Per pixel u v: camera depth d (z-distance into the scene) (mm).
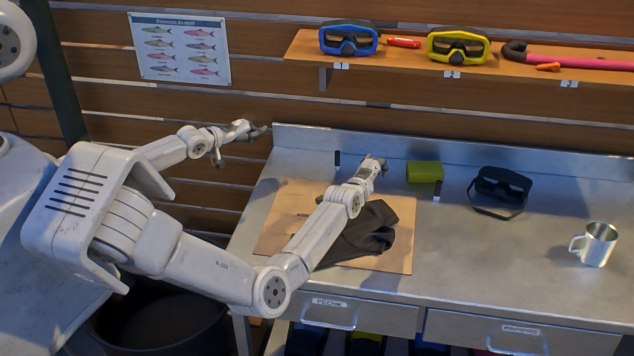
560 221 1530
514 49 1457
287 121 1825
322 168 1746
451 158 1747
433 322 1359
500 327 1323
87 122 1995
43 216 707
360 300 1361
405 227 1508
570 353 1332
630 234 1484
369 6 1540
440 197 1622
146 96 1874
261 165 1959
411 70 1395
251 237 1486
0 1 669
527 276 1362
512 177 1564
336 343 1955
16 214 731
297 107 1785
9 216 723
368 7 1542
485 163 1734
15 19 681
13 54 693
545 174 1712
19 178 753
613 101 1567
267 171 1735
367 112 1746
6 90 1978
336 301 1380
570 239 1470
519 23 1488
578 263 1397
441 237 1481
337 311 1404
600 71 1367
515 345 1352
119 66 1822
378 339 1958
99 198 707
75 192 719
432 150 1743
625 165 1643
